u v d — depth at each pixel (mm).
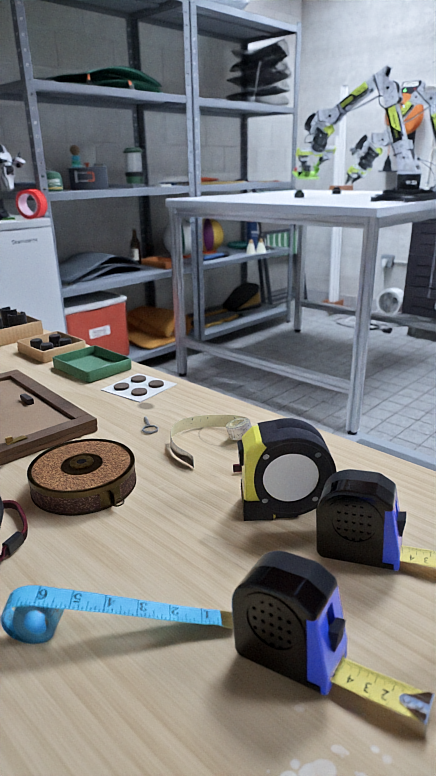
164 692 308
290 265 3615
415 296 3259
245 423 575
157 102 2732
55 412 639
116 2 2566
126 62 2814
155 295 3365
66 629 351
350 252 3947
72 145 2600
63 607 331
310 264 4222
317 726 288
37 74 2500
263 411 659
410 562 392
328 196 2502
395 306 3655
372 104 3517
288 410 2404
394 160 3525
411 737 281
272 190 3904
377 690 297
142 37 2843
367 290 1924
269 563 314
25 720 293
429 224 3071
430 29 3153
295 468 438
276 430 441
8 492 501
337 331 3538
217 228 3289
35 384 711
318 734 284
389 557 388
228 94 3382
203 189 2855
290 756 273
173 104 2724
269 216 2131
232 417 611
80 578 394
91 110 2742
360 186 3742
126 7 2648
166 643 339
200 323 3101
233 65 3210
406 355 3073
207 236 3274
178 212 2471
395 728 286
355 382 2088
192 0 2493
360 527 386
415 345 3240
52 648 337
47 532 445
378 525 379
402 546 409
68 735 285
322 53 3650
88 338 2625
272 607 296
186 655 331
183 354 2777
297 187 4098
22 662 328
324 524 396
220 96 3339
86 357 849
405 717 292
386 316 3059
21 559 415
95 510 468
